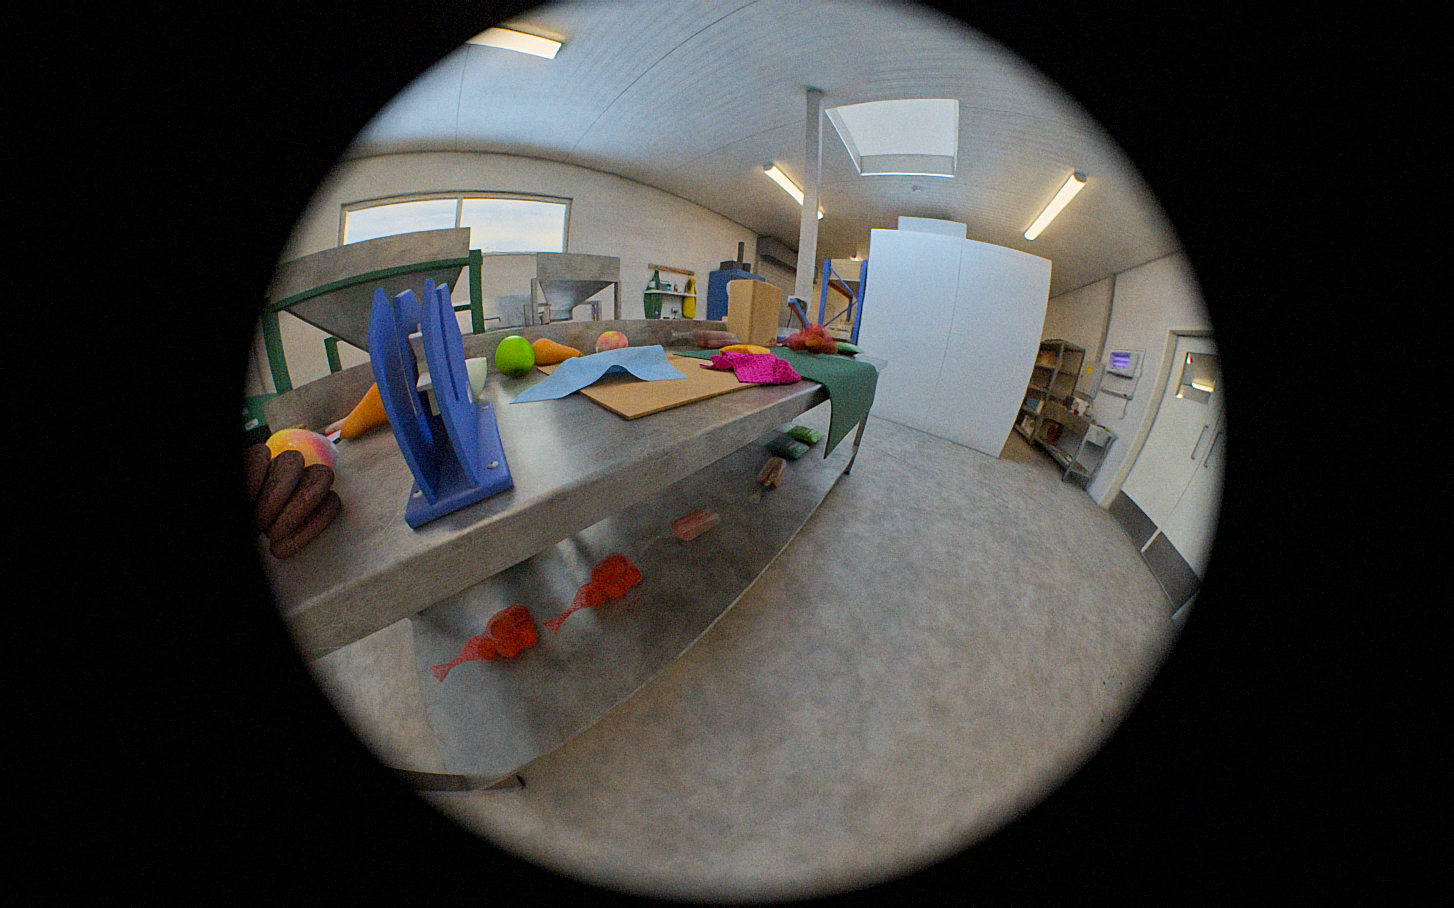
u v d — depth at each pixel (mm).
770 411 287
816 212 1165
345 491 57
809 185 1090
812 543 1046
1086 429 1217
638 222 2384
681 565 670
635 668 382
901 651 554
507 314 1402
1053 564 683
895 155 1302
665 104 849
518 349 345
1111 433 974
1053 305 2232
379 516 61
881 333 2434
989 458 1939
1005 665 371
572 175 1505
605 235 2181
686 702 444
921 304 2042
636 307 2941
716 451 230
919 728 302
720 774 261
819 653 592
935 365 2172
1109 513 871
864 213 2488
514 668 294
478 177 854
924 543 1008
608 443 174
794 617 720
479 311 380
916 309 2096
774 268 4815
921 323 2118
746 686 501
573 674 333
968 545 955
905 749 256
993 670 376
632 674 368
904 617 672
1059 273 1485
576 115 758
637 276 2752
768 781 242
